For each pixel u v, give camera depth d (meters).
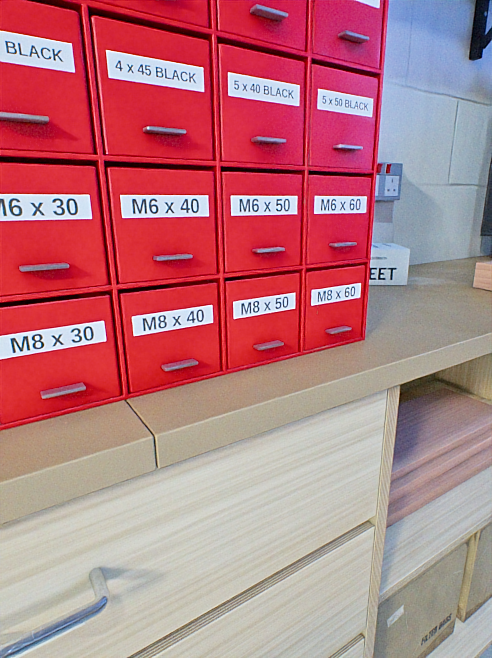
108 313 0.333
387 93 0.986
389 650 0.795
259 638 0.445
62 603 0.307
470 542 0.921
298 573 0.455
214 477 0.358
